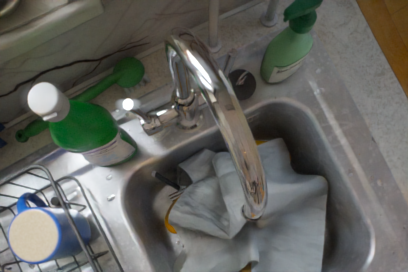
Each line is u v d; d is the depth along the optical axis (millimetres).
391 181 491
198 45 220
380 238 495
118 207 497
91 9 346
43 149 493
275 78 480
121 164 499
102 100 499
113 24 403
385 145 496
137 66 460
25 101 463
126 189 505
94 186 504
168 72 500
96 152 409
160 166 547
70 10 339
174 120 450
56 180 476
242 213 329
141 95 499
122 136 426
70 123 313
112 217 502
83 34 393
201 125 501
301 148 594
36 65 403
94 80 498
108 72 498
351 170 499
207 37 502
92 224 501
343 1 505
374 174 492
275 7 462
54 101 274
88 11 346
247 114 510
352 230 554
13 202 497
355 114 495
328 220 629
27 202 472
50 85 274
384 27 1434
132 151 471
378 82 500
